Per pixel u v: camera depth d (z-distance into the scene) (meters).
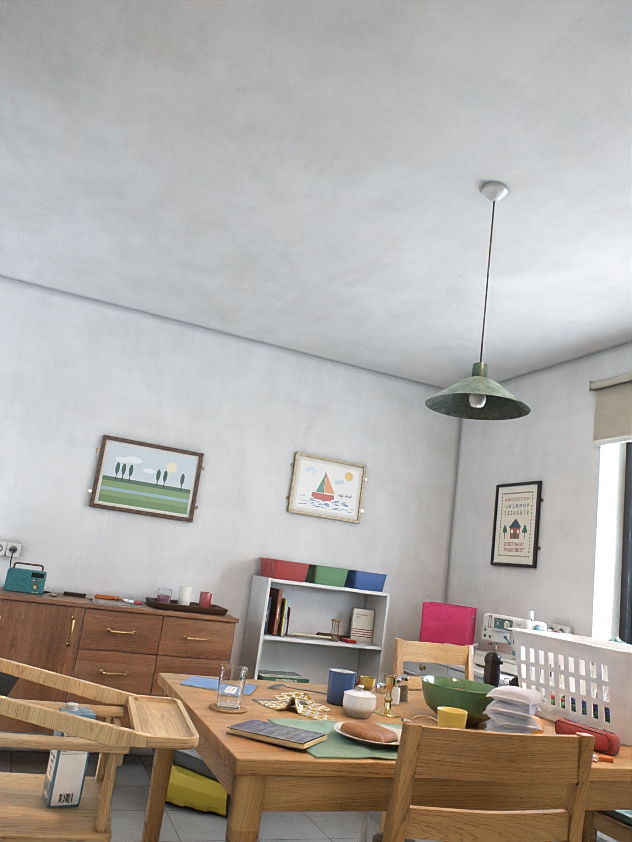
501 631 3.560
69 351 3.977
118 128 2.354
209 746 1.662
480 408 2.370
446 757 1.176
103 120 2.320
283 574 3.982
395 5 1.694
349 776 1.435
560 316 3.412
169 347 4.210
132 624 3.485
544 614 3.795
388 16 1.730
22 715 1.341
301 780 1.434
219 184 2.624
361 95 2.030
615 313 3.290
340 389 4.621
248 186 2.611
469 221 2.646
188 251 3.247
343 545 4.465
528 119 2.035
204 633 3.617
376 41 1.817
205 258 3.299
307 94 2.058
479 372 2.246
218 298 3.790
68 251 3.432
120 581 3.902
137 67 2.039
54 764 1.484
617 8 1.615
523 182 2.349
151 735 1.410
